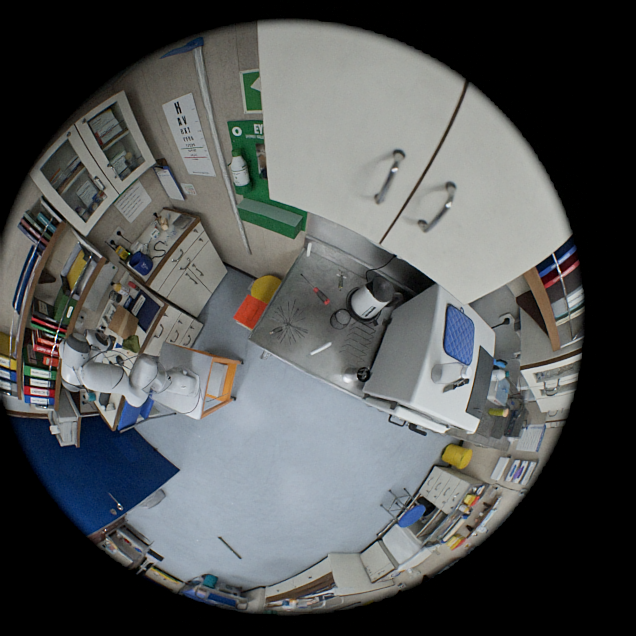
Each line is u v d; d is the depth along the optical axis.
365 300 0.737
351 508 1.193
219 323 1.790
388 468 1.338
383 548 0.665
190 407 0.871
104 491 0.362
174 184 0.855
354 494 1.260
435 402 0.389
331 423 1.524
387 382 0.580
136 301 1.044
